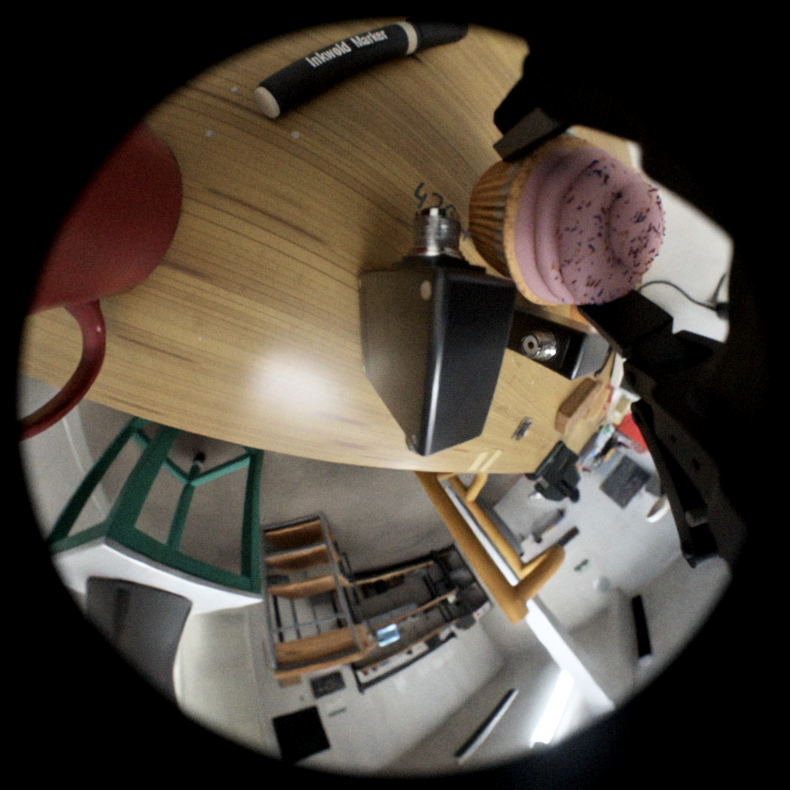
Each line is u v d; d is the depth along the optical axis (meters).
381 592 2.264
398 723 0.864
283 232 0.073
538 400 0.254
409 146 0.067
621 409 0.767
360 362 0.125
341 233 0.084
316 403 0.126
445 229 0.050
